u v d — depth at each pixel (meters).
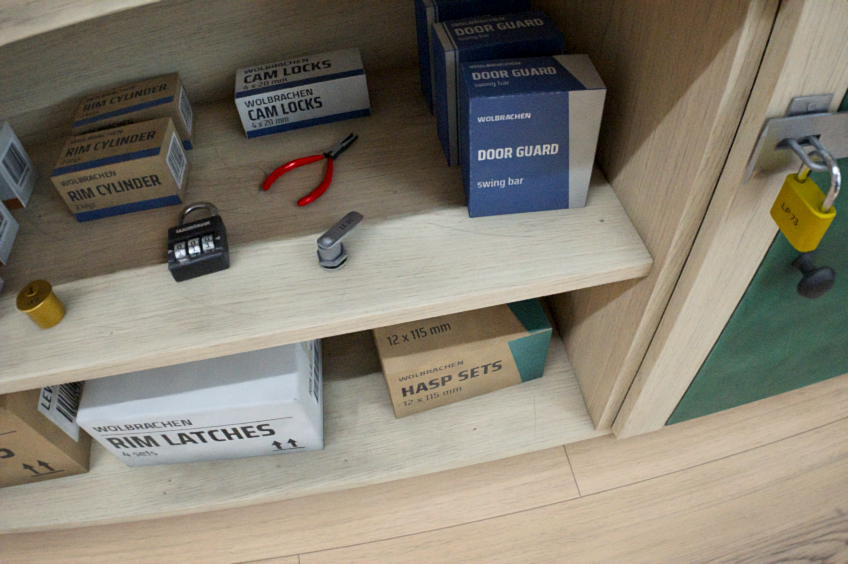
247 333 0.434
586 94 0.403
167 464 0.682
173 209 0.529
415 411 0.701
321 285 0.459
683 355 0.524
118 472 0.677
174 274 0.462
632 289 0.503
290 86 0.555
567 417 0.689
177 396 0.595
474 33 0.459
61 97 0.592
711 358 0.543
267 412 0.596
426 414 0.706
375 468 0.666
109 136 0.514
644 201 0.448
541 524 0.705
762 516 0.678
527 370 0.700
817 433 0.739
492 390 0.715
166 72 0.601
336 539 0.710
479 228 0.485
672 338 0.493
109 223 0.525
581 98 0.405
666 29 0.359
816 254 0.435
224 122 0.612
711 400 0.631
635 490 0.720
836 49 0.277
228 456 0.674
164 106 0.541
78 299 0.468
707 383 0.589
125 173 0.495
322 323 0.436
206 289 0.465
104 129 0.541
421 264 0.465
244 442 0.644
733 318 0.489
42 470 0.648
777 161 0.330
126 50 0.570
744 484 0.708
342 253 0.470
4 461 0.611
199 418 0.593
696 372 0.561
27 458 0.619
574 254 0.461
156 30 0.562
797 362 0.605
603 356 0.607
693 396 0.609
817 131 0.315
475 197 0.475
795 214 0.329
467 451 0.672
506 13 0.516
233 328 0.438
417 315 0.448
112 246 0.505
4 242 0.505
